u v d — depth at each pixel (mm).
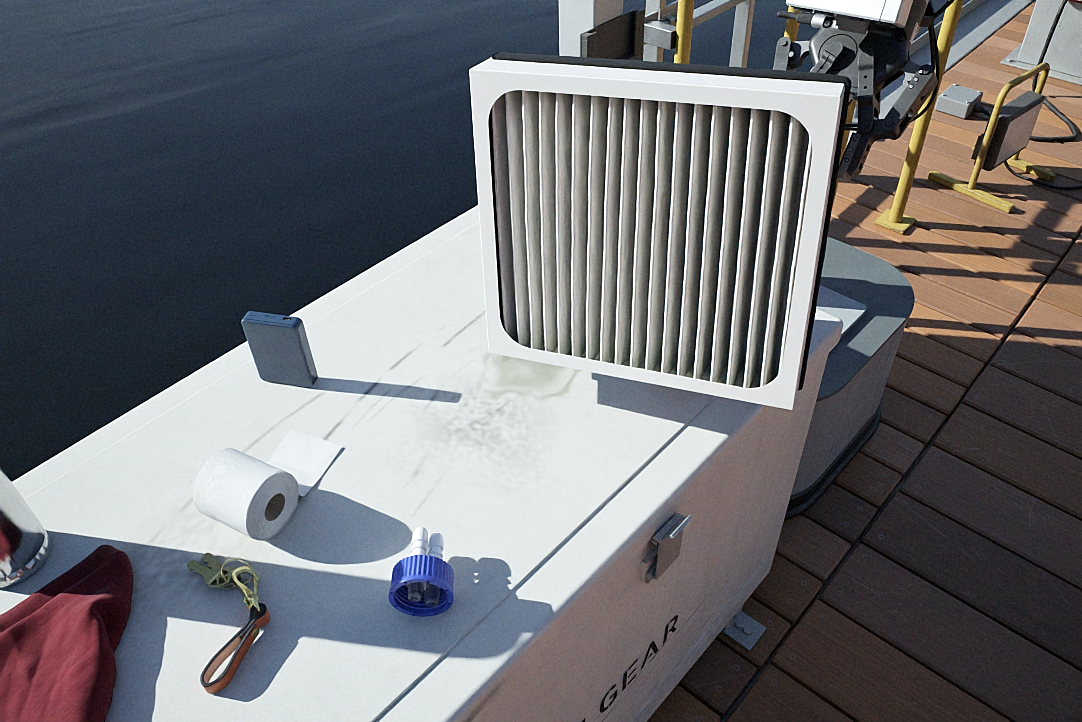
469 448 866
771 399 784
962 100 2537
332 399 926
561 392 921
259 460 789
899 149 2424
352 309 1043
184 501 826
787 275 770
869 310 1422
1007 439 1590
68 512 819
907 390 1697
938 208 2189
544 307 834
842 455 1510
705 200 755
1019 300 1897
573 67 723
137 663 697
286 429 894
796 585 1373
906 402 1672
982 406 1655
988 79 2768
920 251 2048
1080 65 2716
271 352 913
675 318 810
